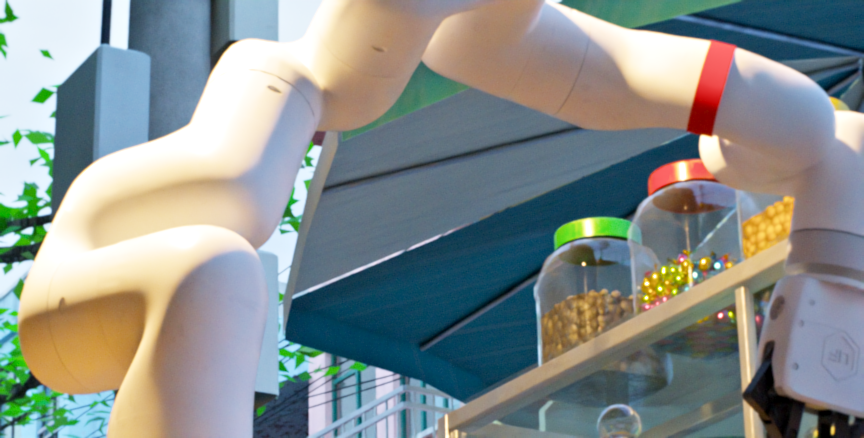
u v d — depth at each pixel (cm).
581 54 172.1
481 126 368.3
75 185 156.2
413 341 445.1
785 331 175.0
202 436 140.1
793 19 351.1
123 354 145.5
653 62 171.9
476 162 385.2
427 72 322.9
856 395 176.4
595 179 408.3
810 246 177.1
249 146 152.3
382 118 326.0
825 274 179.7
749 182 179.2
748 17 344.5
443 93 320.0
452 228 408.4
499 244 419.6
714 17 341.0
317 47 164.3
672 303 229.6
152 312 142.5
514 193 402.9
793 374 173.9
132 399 141.3
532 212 412.3
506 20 168.3
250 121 153.8
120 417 141.7
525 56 171.3
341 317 426.7
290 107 156.6
